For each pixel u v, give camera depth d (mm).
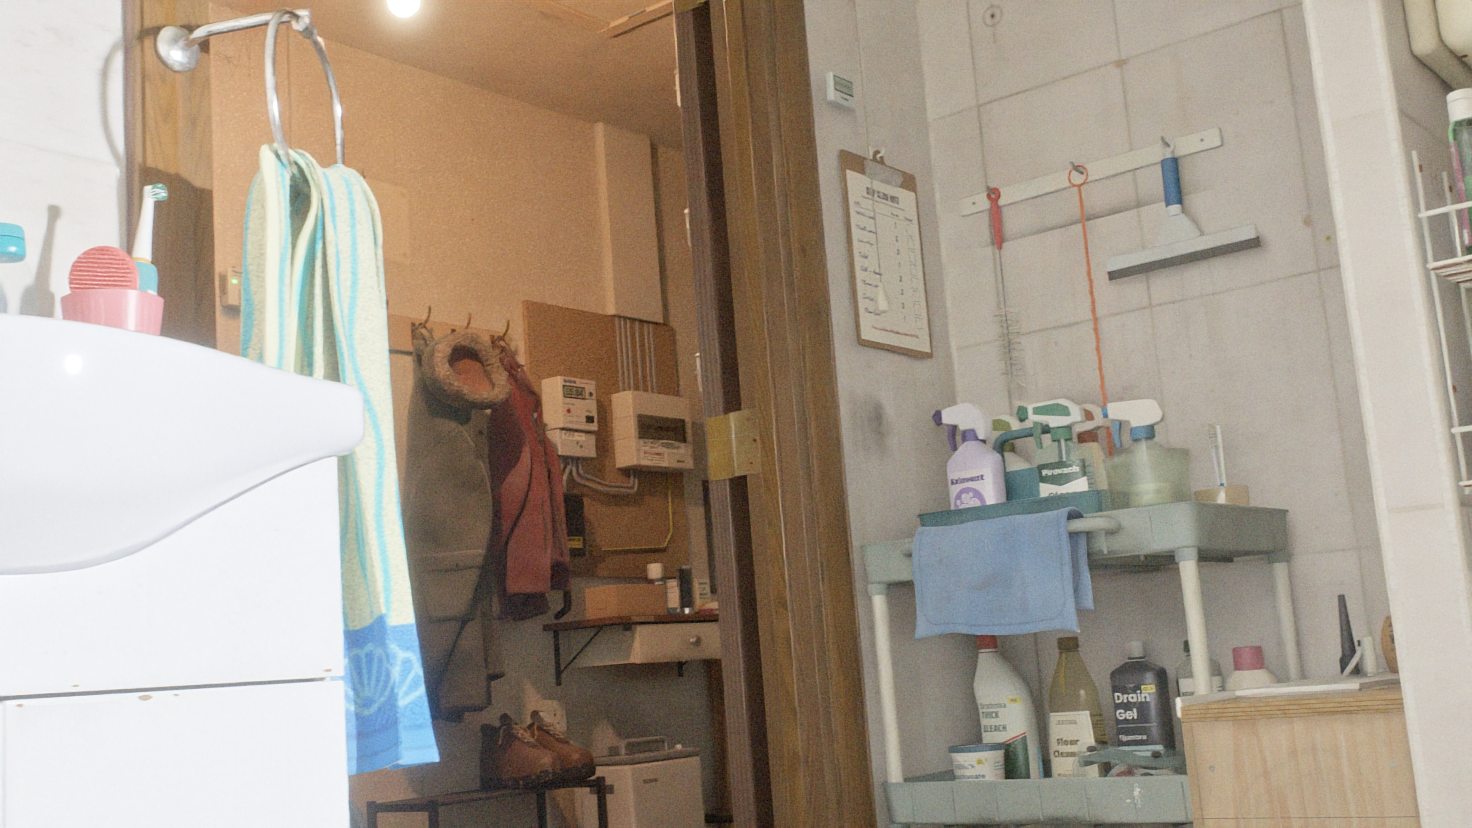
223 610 1163
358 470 1471
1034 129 2770
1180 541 2134
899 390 2675
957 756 2487
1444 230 1781
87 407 1004
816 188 2546
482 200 4526
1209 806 1809
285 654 1198
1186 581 2129
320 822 1198
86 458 1008
